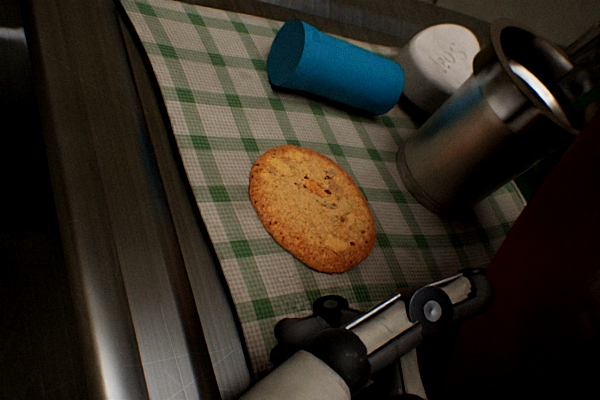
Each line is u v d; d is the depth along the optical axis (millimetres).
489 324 200
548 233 180
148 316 216
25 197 256
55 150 233
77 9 282
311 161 306
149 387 202
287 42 328
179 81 297
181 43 314
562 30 713
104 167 241
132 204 239
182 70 302
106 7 295
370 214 310
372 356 163
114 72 273
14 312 289
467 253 348
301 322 197
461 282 180
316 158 310
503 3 775
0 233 314
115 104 263
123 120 260
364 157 346
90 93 259
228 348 234
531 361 168
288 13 393
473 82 314
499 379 183
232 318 242
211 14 341
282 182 286
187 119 285
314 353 161
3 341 305
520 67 345
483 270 183
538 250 182
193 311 232
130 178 245
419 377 174
